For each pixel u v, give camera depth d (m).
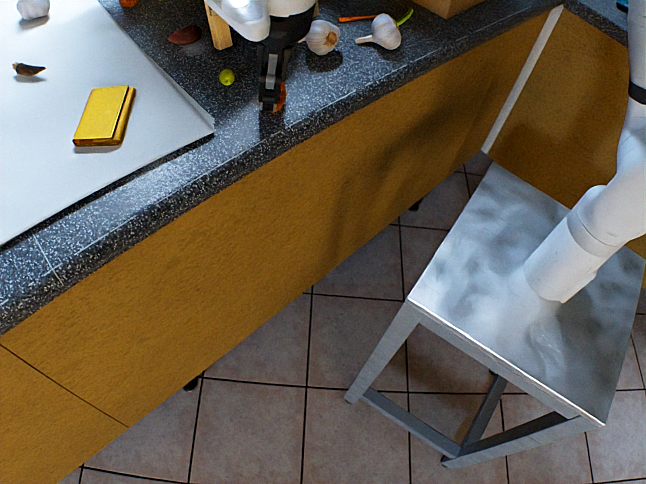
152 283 0.624
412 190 1.278
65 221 0.462
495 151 1.532
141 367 0.776
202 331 0.872
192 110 0.569
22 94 0.557
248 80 0.626
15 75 0.579
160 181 0.508
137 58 0.622
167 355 0.826
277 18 0.424
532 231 0.773
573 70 1.147
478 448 0.951
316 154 0.724
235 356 1.279
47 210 0.458
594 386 0.619
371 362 0.927
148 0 0.734
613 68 1.054
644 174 0.452
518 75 1.284
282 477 1.108
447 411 1.259
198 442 1.130
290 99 0.612
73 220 0.464
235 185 0.615
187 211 0.532
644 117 0.471
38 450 0.681
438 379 1.312
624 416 1.293
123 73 0.599
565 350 0.648
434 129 1.058
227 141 0.554
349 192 0.940
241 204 0.661
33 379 0.545
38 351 0.517
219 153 0.542
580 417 0.610
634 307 0.709
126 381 0.768
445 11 0.795
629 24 0.385
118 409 0.822
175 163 0.525
